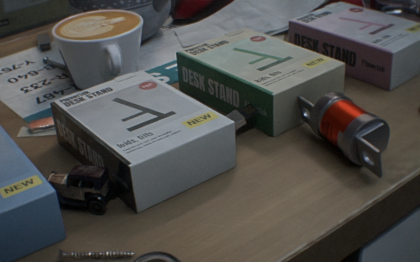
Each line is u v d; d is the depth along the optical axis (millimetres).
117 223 404
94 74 560
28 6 3134
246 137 494
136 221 405
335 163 454
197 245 381
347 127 436
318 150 471
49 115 546
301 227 391
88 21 580
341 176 439
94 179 402
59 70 636
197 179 436
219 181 441
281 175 444
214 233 390
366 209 405
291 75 501
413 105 528
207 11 726
